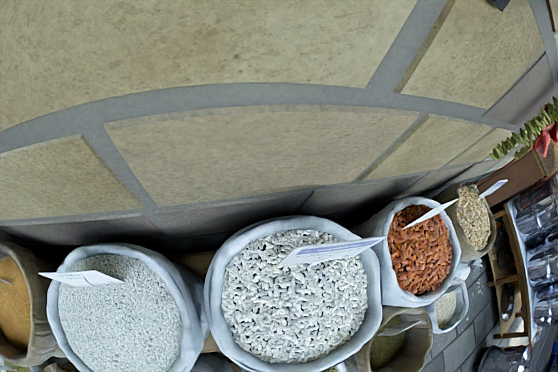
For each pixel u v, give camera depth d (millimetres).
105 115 149
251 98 187
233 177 305
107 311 280
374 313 383
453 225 613
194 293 446
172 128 186
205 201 362
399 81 200
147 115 168
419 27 136
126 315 292
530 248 988
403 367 576
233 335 341
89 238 413
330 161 330
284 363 323
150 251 392
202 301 566
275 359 322
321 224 451
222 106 187
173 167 244
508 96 249
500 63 166
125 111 155
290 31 131
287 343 337
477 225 616
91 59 99
